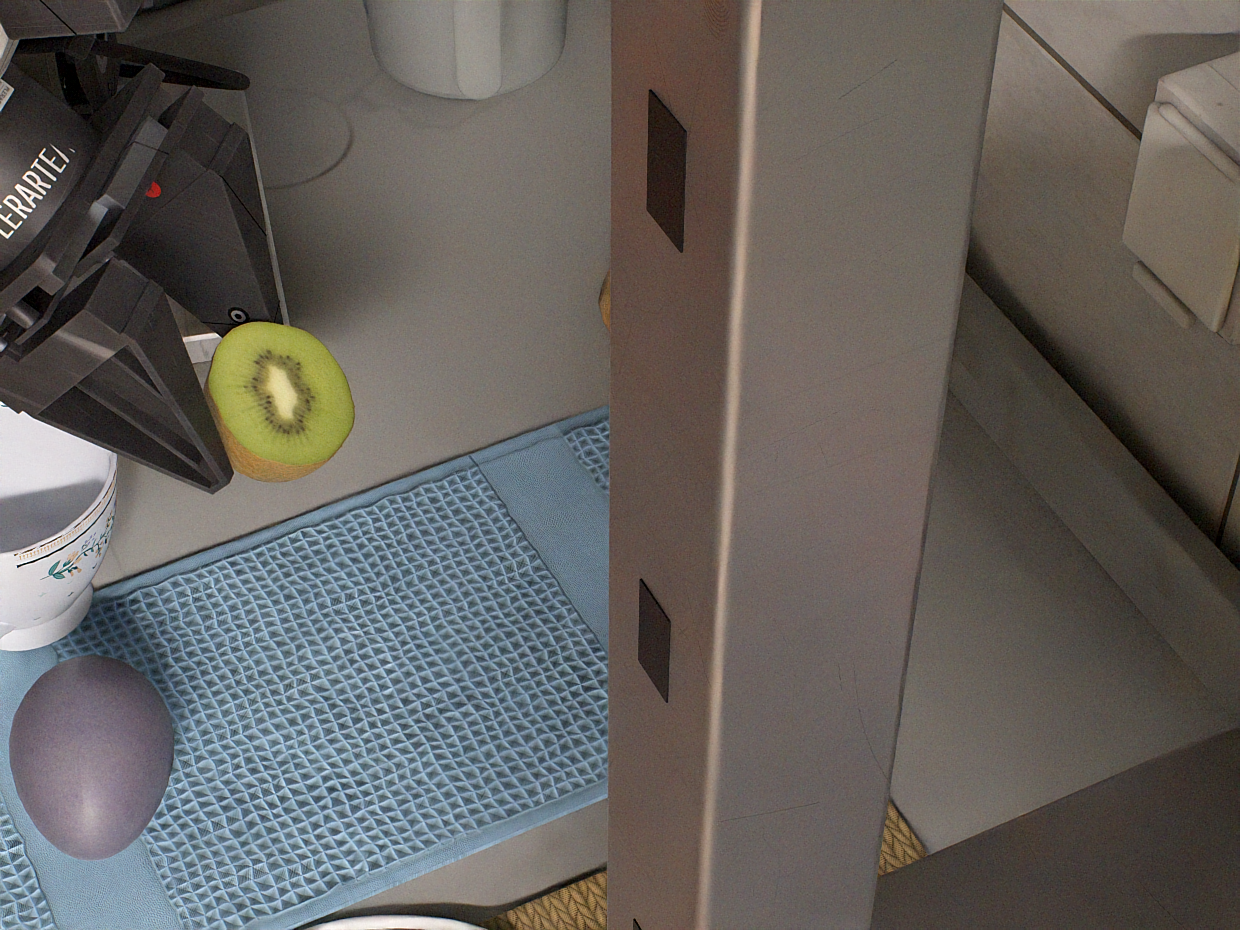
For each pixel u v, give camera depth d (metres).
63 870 0.877
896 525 0.287
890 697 0.312
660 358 0.271
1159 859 0.403
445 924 0.855
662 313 0.266
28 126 0.776
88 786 0.845
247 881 0.874
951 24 0.234
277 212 1.145
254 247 0.848
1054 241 0.993
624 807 0.343
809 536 0.280
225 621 0.961
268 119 1.195
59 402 0.815
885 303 0.258
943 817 0.899
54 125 0.783
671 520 0.285
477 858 0.885
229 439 0.838
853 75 0.233
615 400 0.290
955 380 1.052
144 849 0.884
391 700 0.933
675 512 0.283
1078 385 1.013
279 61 1.229
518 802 0.899
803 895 0.336
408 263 1.119
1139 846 0.405
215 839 0.887
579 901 0.867
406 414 1.049
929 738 0.925
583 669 0.944
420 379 1.065
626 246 0.270
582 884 0.873
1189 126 0.783
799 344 0.256
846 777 0.320
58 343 0.776
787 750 0.309
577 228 1.138
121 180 0.786
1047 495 1.009
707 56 0.233
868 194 0.245
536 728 0.924
